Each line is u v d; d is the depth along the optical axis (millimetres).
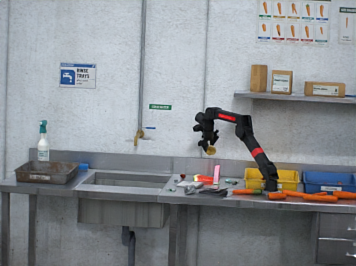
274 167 5111
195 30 5547
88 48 5620
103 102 5649
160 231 5706
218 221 5665
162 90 5607
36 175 5126
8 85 5693
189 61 5572
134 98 5628
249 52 5532
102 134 5672
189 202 4955
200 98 5591
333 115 5527
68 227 5759
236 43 5533
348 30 5459
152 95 5616
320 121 5538
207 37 5545
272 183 5080
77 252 5772
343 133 5533
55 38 5632
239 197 4988
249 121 5226
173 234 5013
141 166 5650
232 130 5594
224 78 5563
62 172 5489
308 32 5483
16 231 5794
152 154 5657
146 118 5635
